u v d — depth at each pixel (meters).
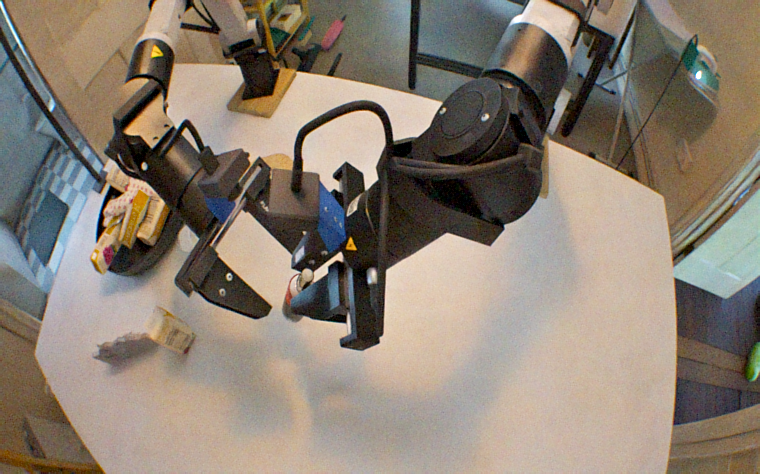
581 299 0.504
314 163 0.627
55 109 1.562
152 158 0.235
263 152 0.644
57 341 0.456
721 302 1.217
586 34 2.090
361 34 2.095
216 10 0.449
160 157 0.236
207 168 0.217
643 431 0.393
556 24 0.190
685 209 1.087
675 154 1.203
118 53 0.911
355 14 2.223
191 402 0.440
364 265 0.244
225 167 0.219
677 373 1.100
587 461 0.390
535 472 0.394
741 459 0.373
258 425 0.433
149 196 0.520
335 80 0.728
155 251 0.503
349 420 0.440
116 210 0.483
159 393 0.441
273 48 1.832
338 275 0.250
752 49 0.480
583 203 0.584
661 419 0.395
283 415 0.441
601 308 0.495
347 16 2.213
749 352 1.032
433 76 1.886
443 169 0.175
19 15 0.329
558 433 0.416
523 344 0.479
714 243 0.962
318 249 0.299
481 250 0.546
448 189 0.222
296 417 0.441
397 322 0.500
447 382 0.461
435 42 2.045
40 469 0.432
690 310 1.227
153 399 0.435
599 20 1.053
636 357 0.451
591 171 0.618
